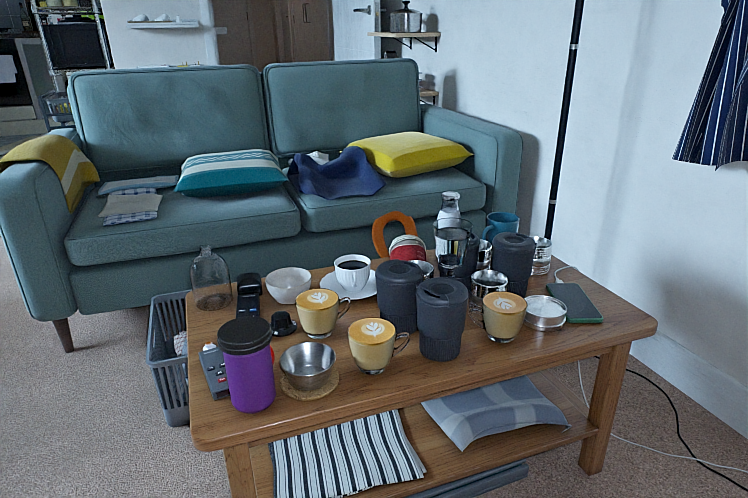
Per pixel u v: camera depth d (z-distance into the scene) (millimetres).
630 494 1142
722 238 1283
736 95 1134
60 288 1516
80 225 1532
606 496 1138
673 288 1445
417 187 1838
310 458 1055
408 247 1207
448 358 905
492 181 1916
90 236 1489
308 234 1779
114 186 1796
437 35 2486
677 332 1455
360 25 3015
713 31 1224
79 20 3145
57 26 3103
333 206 1714
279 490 982
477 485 1128
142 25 3052
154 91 1953
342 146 2268
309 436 1110
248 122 2102
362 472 1015
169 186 1846
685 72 1309
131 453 1270
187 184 1660
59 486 1182
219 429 765
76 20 3138
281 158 2307
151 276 1609
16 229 1409
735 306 1279
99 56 3233
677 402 1413
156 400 1447
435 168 1949
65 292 1532
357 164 1899
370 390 841
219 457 1255
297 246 1742
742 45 1088
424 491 1100
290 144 2176
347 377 872
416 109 2348
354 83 2194
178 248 1582
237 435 758
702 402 1395
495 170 1891
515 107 2014
